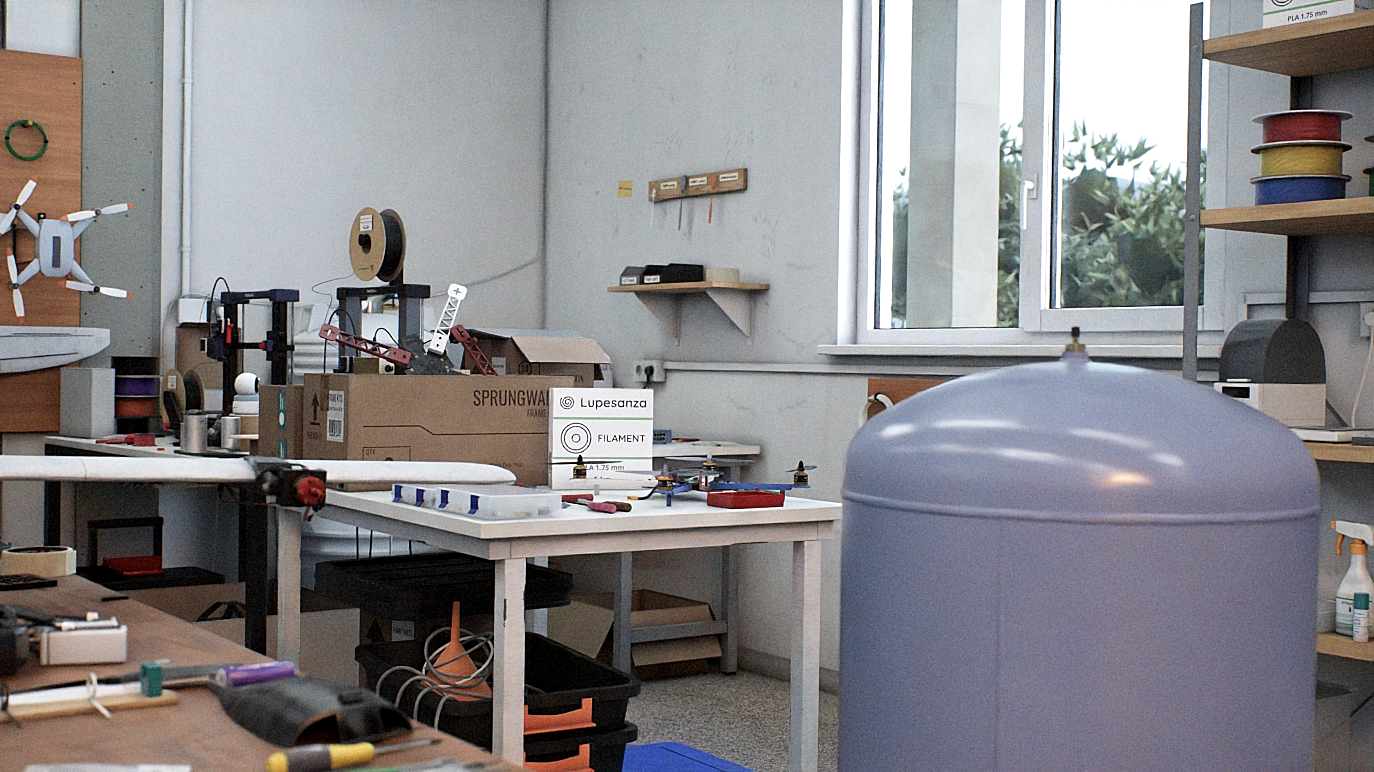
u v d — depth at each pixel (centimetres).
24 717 131.7
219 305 560.4
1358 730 353.8
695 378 557.2
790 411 514.9
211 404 527.4
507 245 631.5
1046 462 138.1
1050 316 433.3
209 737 126.8
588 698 292.5
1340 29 312.5
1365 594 309.9
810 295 507.0
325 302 587.7
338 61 588.8
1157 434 138.8
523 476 342.8
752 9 532.0
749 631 531.8
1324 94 361.2
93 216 517.9
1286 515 141.3
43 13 528.4
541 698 288.8
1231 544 138.0
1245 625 138.8
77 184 531.9
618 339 597.1
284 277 578.4
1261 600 139.7
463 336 352.1
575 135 622.6
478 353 352.0
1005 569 138.9
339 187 590.0
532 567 356.0
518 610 272.7
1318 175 328.2
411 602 321.4
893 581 146.9
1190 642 136.9
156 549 525.7
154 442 470.1
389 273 433.1
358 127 593.9
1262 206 326.5
